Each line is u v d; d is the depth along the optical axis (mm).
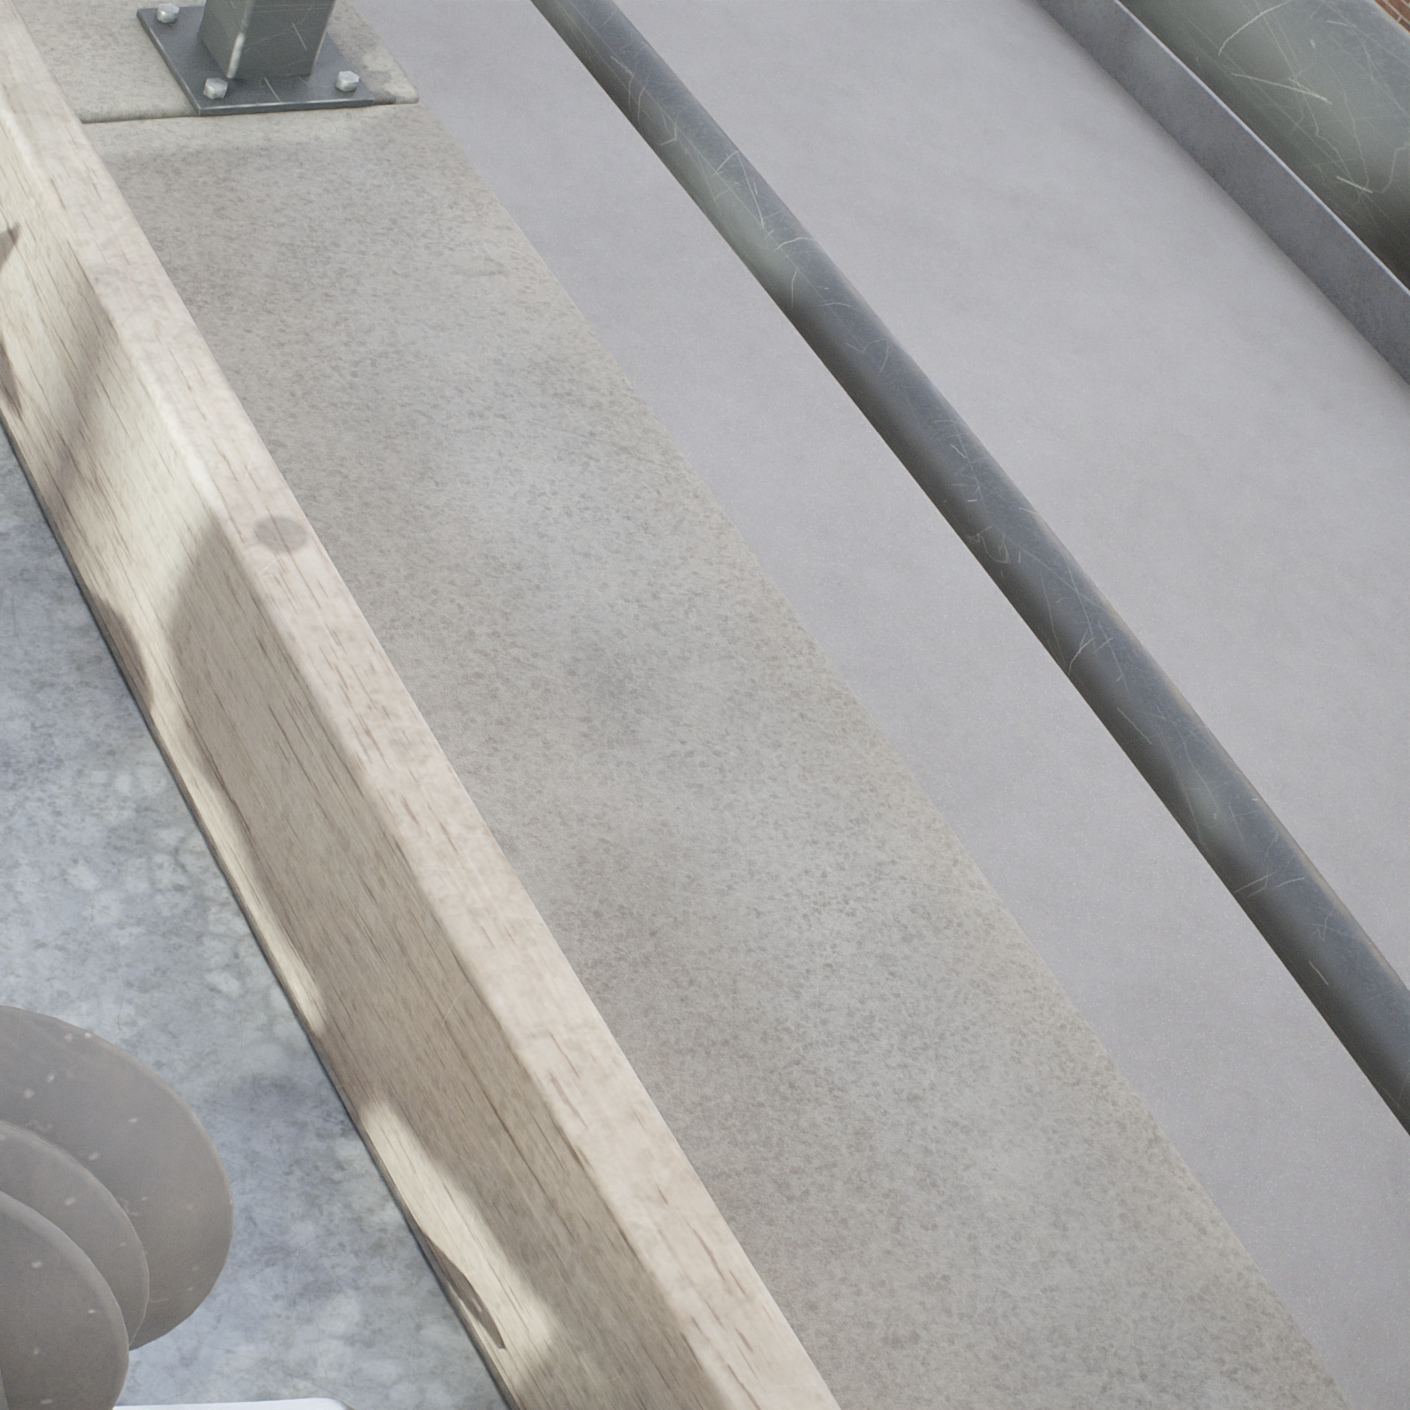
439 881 432
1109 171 2633
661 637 761
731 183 643
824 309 619
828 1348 602
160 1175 108
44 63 560
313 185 863
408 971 447
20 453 589
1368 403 2483
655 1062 647
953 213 2447
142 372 498
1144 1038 1744
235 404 499
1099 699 559
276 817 487
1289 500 2298
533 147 2266
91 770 528
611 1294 406
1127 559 2137
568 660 740
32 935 493
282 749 475
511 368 828
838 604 1956
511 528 772
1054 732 1941
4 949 489
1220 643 2100
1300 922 522
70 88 856
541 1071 411
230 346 786
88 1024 484
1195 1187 681
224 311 798
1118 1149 681
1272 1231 1657
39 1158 102
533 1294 435
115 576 541
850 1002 685
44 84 554
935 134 2551
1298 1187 1694
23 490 579
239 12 862
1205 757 544
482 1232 448
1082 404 2283
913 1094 670
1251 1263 669
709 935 684
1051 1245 649
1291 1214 1674
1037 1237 649
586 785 707
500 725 712
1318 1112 1752
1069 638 565
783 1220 625
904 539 2044
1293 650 2132
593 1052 417
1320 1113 1752
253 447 492
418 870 433
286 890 493
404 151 897
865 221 2376
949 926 719
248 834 504
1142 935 1816
